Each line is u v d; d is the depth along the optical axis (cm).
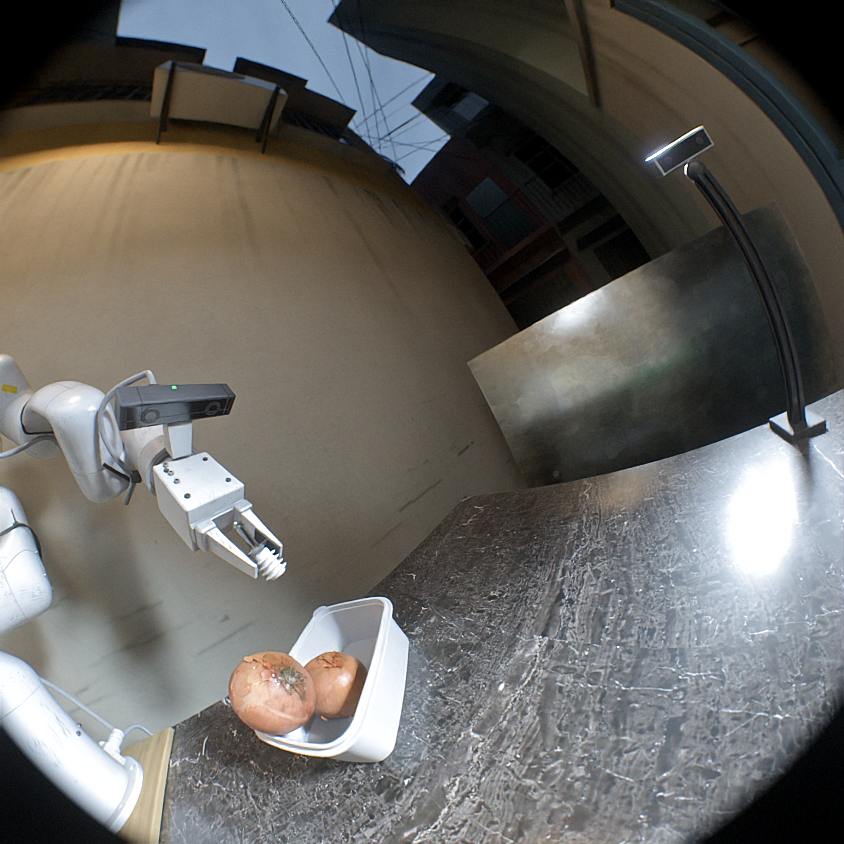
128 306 28.0
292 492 44.4
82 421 9.6
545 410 63.1
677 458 22.6
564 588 18.2
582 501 30.0
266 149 74.5
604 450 55.5
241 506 18.0
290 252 63.1
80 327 19.2
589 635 11.7
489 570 27.4
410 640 20.4
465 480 79.1
